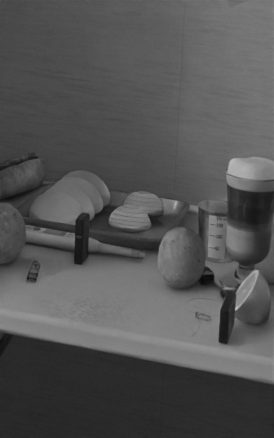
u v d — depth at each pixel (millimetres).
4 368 2206
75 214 1803
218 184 2027
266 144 1991
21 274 1630
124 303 1554
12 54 2086
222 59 1985
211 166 2024
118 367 2142
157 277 1661
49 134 2095
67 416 2188
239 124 1997
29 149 2111
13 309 1504
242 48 1972
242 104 1989
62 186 1861
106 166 2077
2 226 1627
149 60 2020
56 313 1502
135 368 2133
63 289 1587
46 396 2193
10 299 1536
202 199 2039
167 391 2124
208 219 1730
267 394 2073
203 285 1644
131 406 2149
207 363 1437
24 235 1651
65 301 1545
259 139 1992
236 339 1466
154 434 2146
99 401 2165
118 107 2050
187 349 1441
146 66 2023
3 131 2118
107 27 2029
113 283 1624
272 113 1978
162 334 1463
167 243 1597
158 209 1911
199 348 1438
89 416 2176
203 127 2015
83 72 2056
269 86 1971
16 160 1996
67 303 1538
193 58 1998
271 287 1658
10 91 2100
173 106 2023
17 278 1613
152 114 2036
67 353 2164
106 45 2036
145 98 2034
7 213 1636
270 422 2081
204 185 2034
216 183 2027
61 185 1862
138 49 2021
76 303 1541
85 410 2176
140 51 2021
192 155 2030
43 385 2190
